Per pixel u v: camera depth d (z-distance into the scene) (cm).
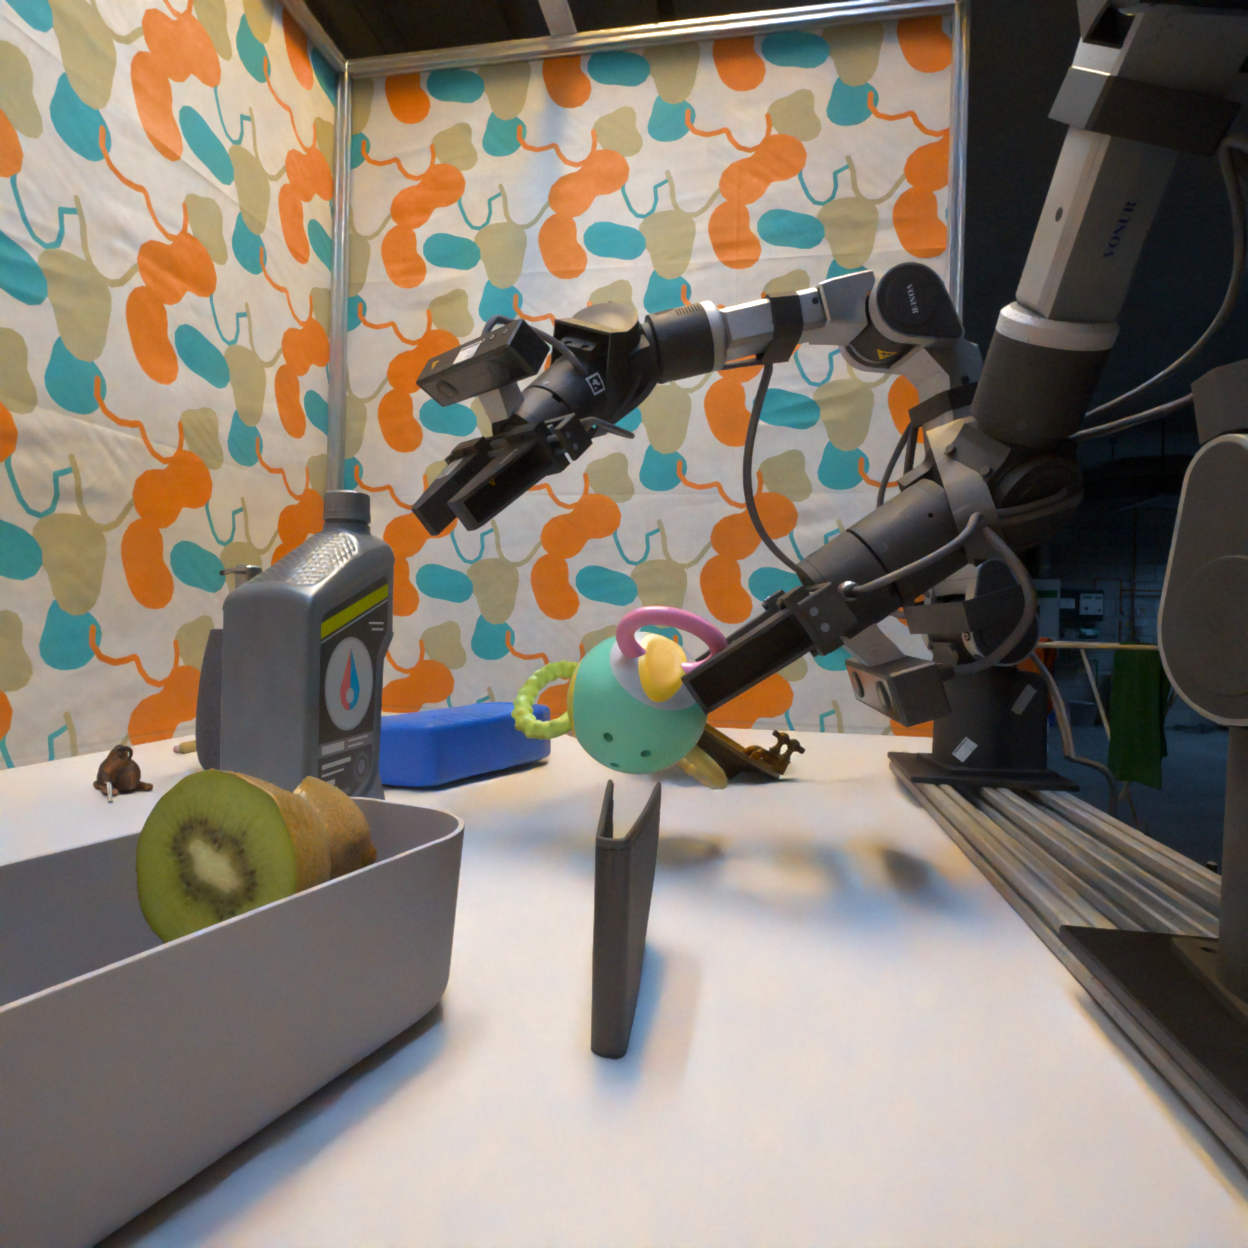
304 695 43.2
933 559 39.2
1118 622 868.1
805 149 110.7
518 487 55.7
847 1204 19.7
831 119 110.0
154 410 87.6
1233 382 24.6
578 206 116.6
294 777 43.3
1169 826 403.9
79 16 77.0
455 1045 26.6
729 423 112.6
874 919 39.2
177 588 91.6
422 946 26.6
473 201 119.6
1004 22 221.2
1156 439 681.5
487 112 119.1
